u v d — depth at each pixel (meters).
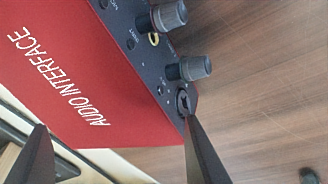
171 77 0.155
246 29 0.151
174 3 0.127
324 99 0.173
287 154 0.226
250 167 0.255
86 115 0.170
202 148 0.073
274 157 0.234
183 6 0.129
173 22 0.128
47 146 0.082
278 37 0.150
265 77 0.173
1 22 0.129
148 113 0.152
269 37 0.151
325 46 0.145
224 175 0.066
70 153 0.334
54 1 0.112
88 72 0.140
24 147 0.073
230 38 0.158
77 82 0.148
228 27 0.153
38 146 0.074
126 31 0.129
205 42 0.165
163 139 0.168
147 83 0.139
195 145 0.074
